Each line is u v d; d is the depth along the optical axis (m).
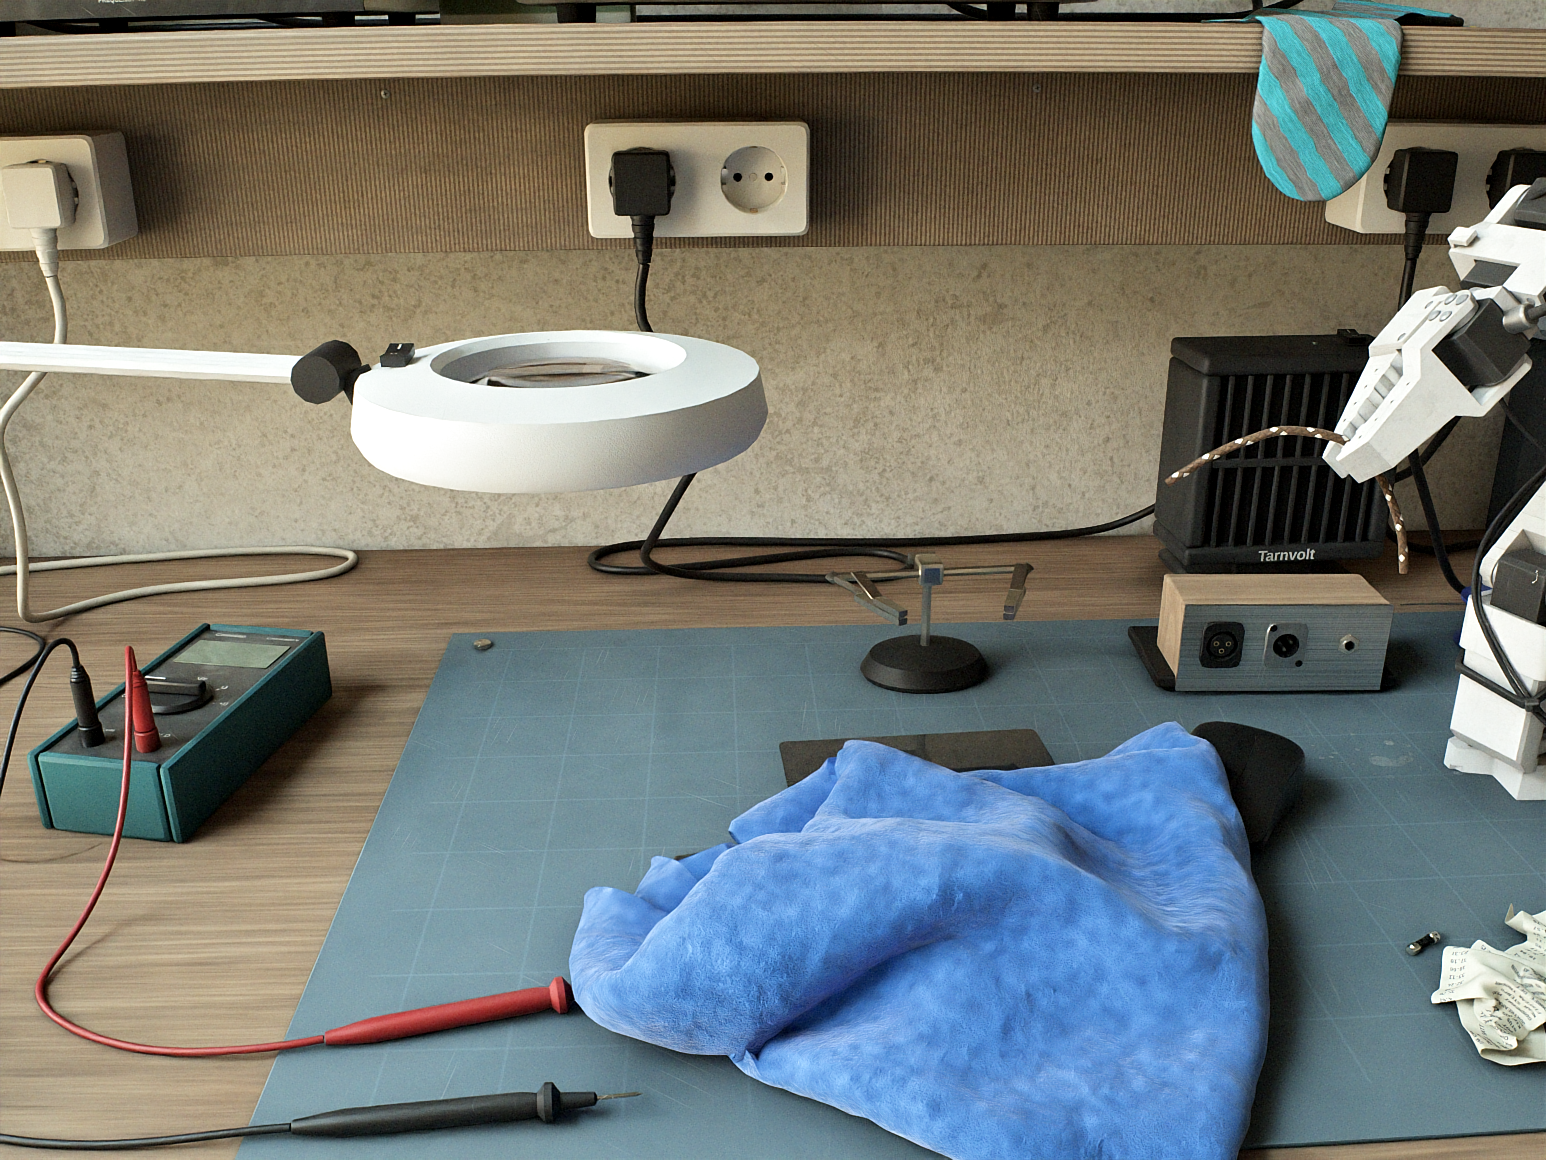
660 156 0.792
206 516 1.127
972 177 0.868
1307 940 0.635
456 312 1.075
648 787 0.770
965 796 0.672
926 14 0.964
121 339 1.071
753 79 0.841
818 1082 0.526
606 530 1.146
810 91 0.845
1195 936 0.565
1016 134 0.859
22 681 0.902
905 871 0.562
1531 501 0.724
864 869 0.565
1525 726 0.711
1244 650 0.857
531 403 0.544
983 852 0.570
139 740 0.720
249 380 0.604
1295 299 1.097
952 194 0.871
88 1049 0.572
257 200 0.855
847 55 0.693
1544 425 1.097
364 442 0.567
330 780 0.782
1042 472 1.142
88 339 1.070
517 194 0.861
